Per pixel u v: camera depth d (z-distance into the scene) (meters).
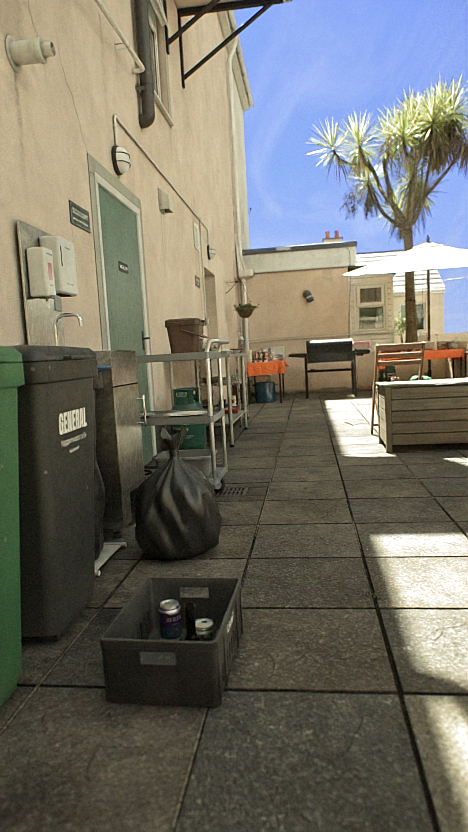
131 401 2.934
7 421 1.426
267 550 2.476
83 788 1.147
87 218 3.559
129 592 2.108
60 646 1.733
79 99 3.527
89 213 3.614
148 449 4.712
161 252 5.411
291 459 4.548
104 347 3.763
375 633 1.706
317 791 1.107
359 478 3.752
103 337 3.752
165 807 1.088
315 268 11.337
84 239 3.513
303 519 2.905
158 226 5.339
